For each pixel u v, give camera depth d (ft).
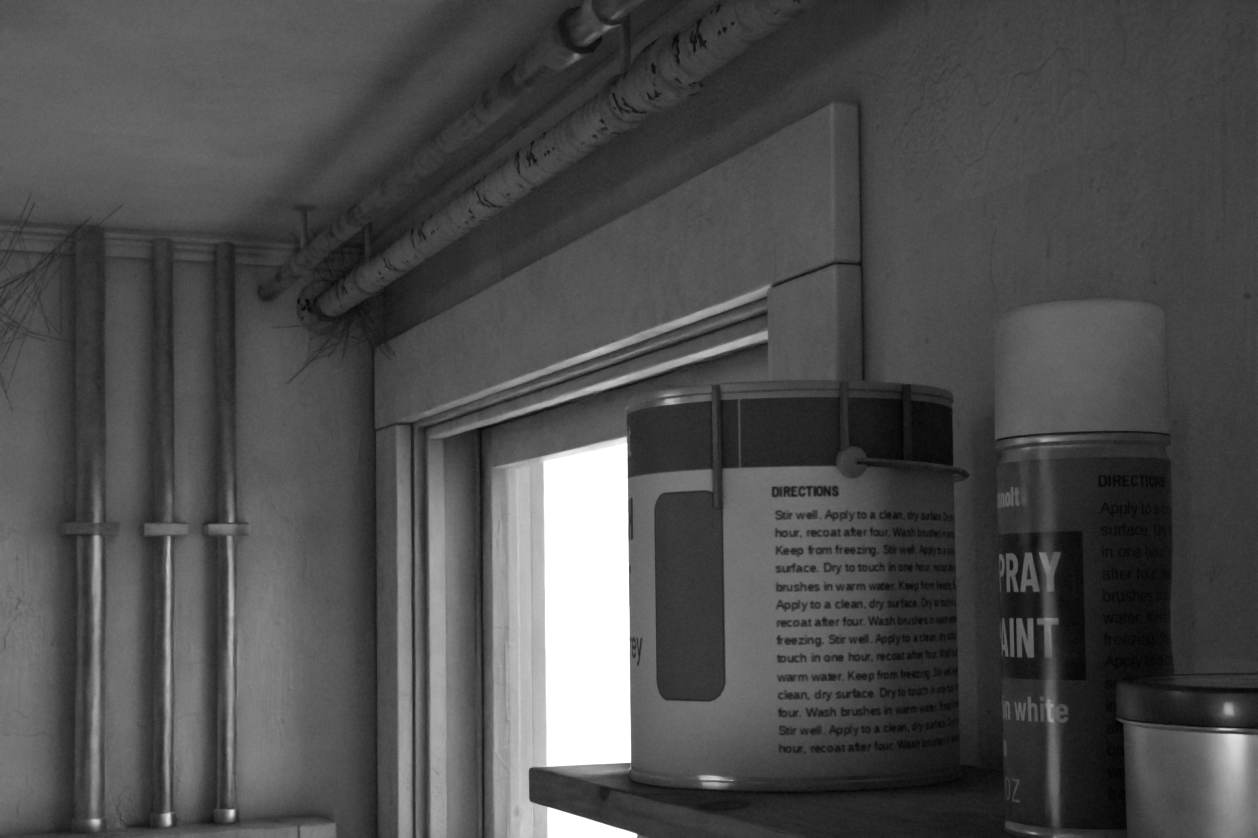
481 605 7.263
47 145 5.911
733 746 2.936
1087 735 2.300
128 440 7.260
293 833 7.123
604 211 5.291
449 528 7.251
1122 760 2.298
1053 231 3.247
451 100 5.409
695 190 4.514
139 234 7.225
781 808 2.695
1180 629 2.924
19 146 5.924
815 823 2.514
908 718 2.974
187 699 7.297
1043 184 3.276
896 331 3.748
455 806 7.207
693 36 3.972
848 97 3.944
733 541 2.949
